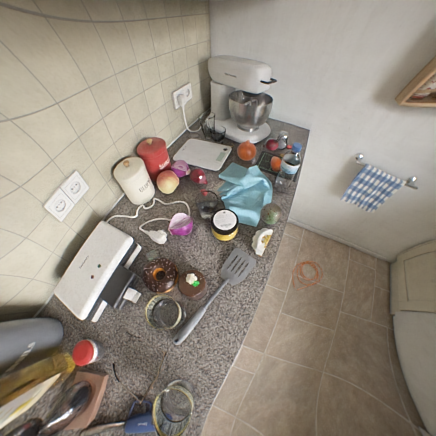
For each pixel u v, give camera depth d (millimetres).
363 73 584
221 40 703
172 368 383
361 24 510
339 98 703
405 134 668
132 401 333
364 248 1446
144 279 475
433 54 514
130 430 300
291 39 599
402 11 484
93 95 391
